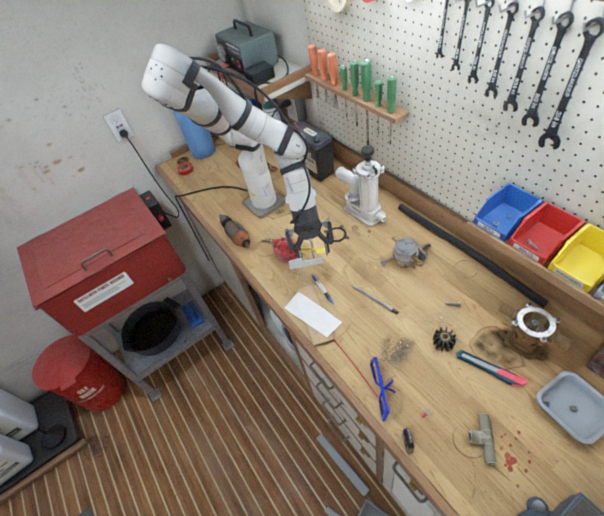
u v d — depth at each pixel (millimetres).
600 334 954
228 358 2096
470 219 1117
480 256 1127
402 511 1468
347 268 1204
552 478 785
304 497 1628
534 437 836
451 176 1086
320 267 1223
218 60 1602
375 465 1402
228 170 1626
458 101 932
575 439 822
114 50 1395
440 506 785
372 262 1204
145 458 1830
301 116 1597
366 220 1310
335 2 1061
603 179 753
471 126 940
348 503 1591
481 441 829
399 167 1257
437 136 1048
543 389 871
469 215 1112
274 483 1679
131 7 1352
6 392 1887
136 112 1559
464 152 1001
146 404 2001
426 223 1244
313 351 1045
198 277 2287
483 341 988
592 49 654
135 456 1843
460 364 961
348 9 1064
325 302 1138
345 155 1500
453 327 1026
